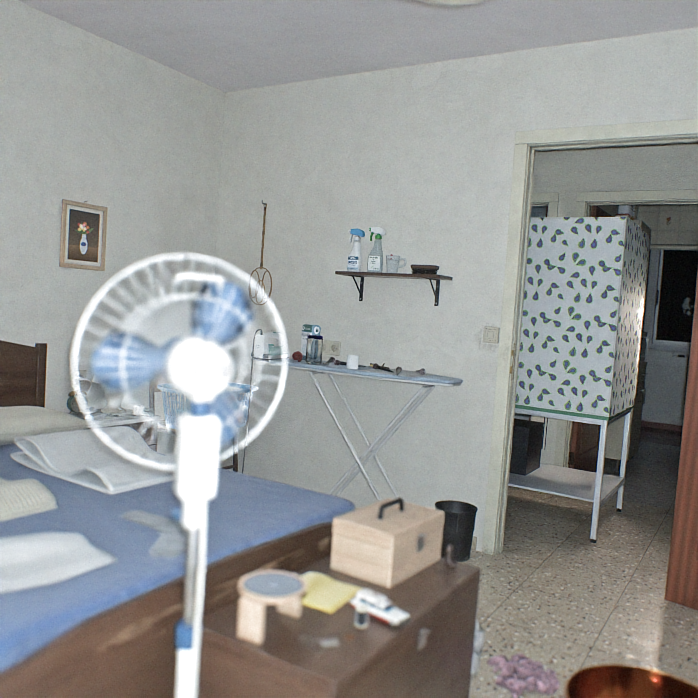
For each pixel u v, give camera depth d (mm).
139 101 3729
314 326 3716
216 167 4287
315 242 3942
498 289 3366
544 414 3816
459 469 3486
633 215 5826
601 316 3629
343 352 3849
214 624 1542
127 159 3697
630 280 3767
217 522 2012
